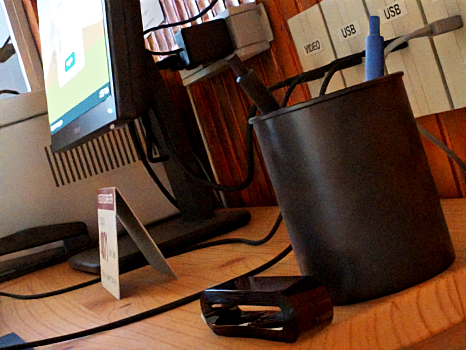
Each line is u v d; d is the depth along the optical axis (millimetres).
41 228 1122
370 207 422
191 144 1306
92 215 1192
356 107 420
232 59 432
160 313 568
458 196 690
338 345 405
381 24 677
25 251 1124
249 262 659
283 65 920
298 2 844
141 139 1219
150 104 851
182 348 452
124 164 1209
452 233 521
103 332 563
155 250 699
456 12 583
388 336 413
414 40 641
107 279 743
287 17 875
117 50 772
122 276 806
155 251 704
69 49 933
